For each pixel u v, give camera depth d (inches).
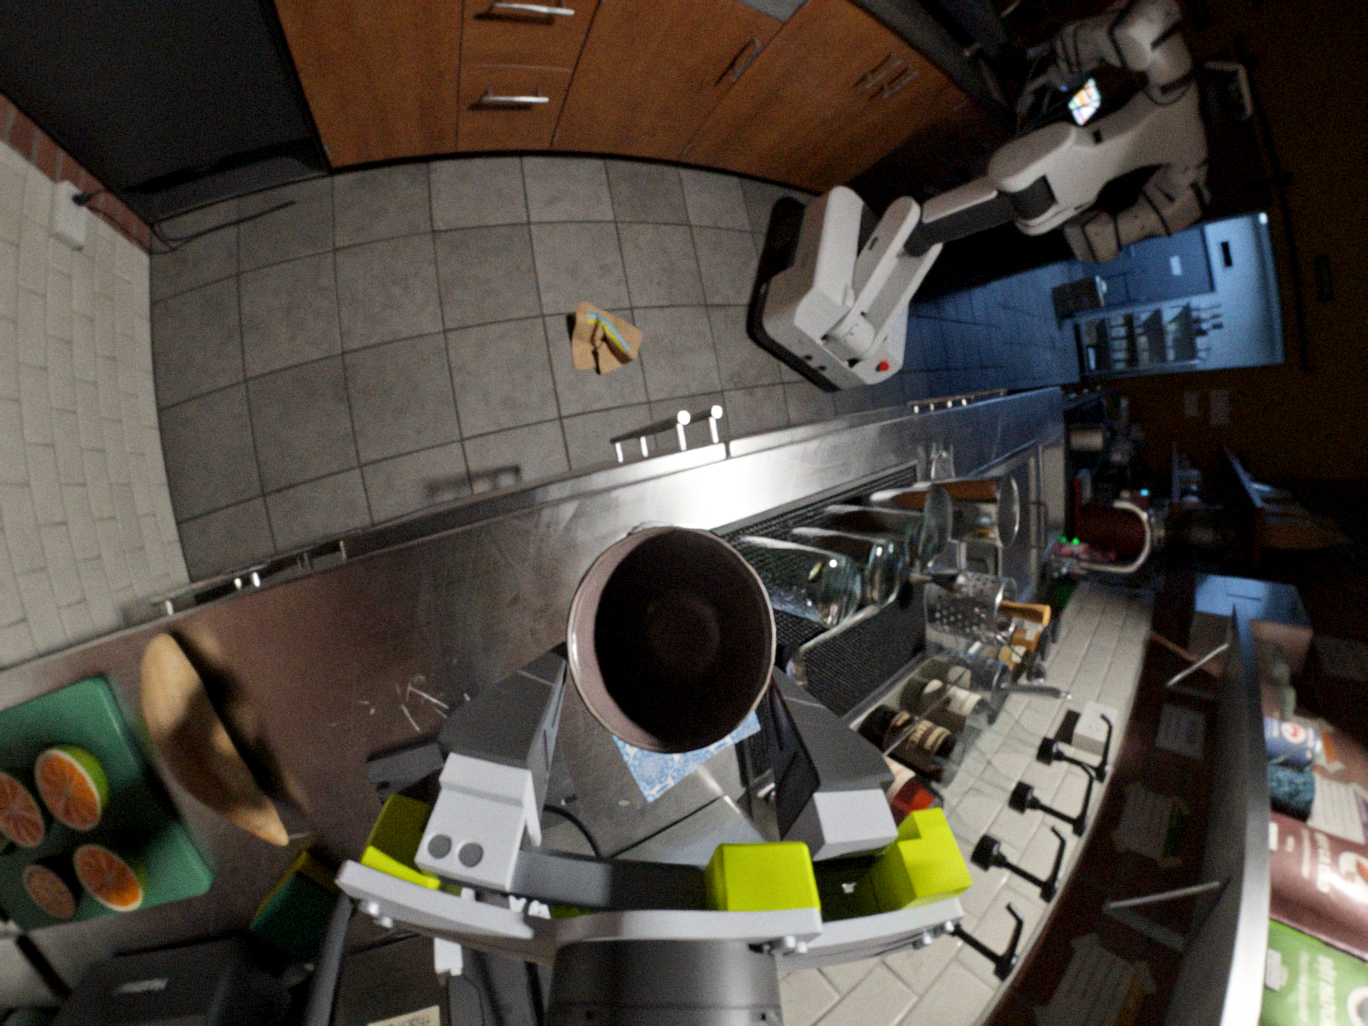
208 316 28.38
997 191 32.70
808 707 5.18
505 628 13.57
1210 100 12.35
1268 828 6.36
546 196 45.16
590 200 47.79
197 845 7.97
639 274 51.73
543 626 14.18
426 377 41.08
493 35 23.28
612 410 51.34
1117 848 14.76
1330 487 29.46
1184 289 113.80
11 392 9.48
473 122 32.64
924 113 39.19
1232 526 38.36
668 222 53.07
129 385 22.06
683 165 53.51
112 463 19.75
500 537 13.37
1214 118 13.13
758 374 61.30
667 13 24.96
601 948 2.43
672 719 6.33
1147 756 18.86
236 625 9.30
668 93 35.45
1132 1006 7.45
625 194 49.85
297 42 15.99
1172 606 31.31
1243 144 31.04
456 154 39.11
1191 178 18.07
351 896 2.67
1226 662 17.83
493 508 15.51
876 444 21.84
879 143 46.74
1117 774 19.21
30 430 11.24
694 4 24.26
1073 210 28.52
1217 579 25.47
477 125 33.26
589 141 41.10
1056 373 141.71
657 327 53.37
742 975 2.30
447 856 2.89
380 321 38.05
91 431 17.31
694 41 28.57
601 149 43.12
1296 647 14.63
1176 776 16.10
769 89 36.15
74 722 5.68
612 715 5.59
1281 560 25.81
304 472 35.49
